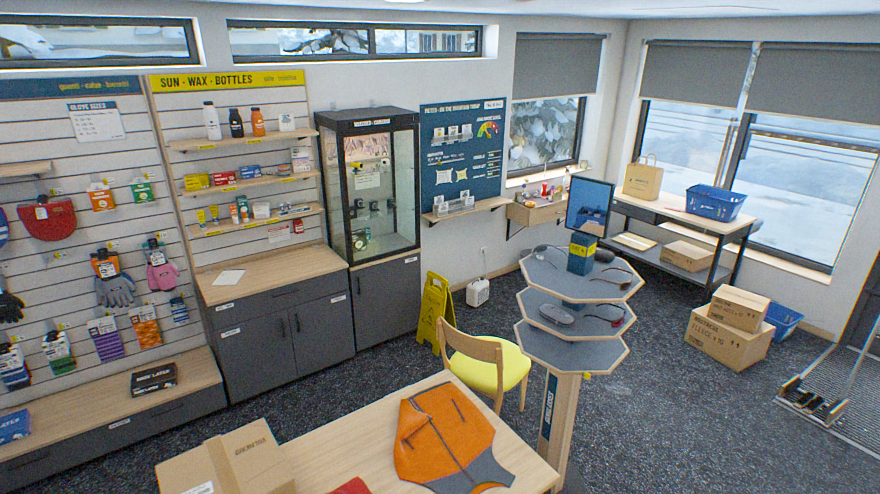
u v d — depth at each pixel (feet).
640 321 13.458
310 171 10.320
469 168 13.474
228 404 10.313
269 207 10.146
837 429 9.803
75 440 8.432
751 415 10.162
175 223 9.422
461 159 13.151
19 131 7.585
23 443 8.095
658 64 15.059
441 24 12.111
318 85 10.180
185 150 8.695
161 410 9.173
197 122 9.022
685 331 13.025
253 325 9.684
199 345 10.606
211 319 9.177
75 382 9.375
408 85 11.448
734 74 13.308
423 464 5.917
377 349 12.153
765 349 11.791
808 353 12.172
